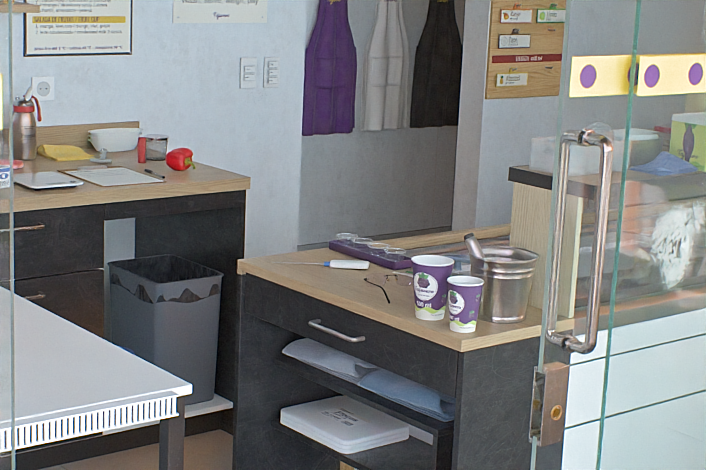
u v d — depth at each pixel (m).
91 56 4.924
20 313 3.266
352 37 7.168
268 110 5.454
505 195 6.390
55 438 2.612
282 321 3.338
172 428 2.822
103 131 4.981
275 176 5.538
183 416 2.834
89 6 4.872
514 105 6.313
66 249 4.217
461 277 2.937
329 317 3.193
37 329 3.146
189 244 4.869
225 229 4.685
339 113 7.206
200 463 4.521
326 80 7.091
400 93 7.419
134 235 5.155
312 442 3.455
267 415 3.574
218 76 5.277
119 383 2.806
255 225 5.523
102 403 2.695
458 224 6.389
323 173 7.239
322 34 7.044
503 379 2.942
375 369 3.397
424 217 7.755
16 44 4.736
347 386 3.353
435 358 2.923
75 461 4.489
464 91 6.271
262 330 3.510
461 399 2.874
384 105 7.380
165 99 5.149
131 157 4.841
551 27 6.345
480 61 6.173
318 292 3.199
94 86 4.954
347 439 3.376
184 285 4.586
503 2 6.123
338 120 7.213
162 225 4.997
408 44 7.411
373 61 7.280
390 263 3.406
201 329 4.669
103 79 4.971
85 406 2.673
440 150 7.733
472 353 2.866
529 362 2.984
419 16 7.445
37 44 4.776
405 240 3.741
